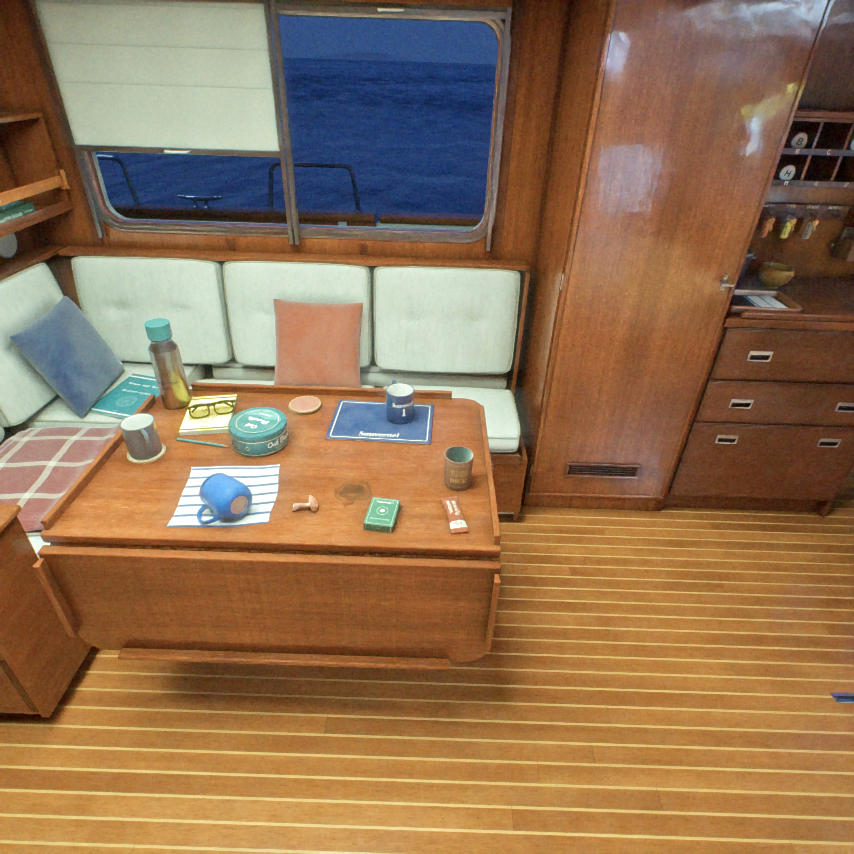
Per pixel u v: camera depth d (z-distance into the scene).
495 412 2.168
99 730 1.565
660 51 1.481
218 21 1.851
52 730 1.562
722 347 1.963
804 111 1.809
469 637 1.321
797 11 1.429
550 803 1.442
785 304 1.994
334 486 1.358
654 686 1.723
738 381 2.037
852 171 1.960
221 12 1.837
